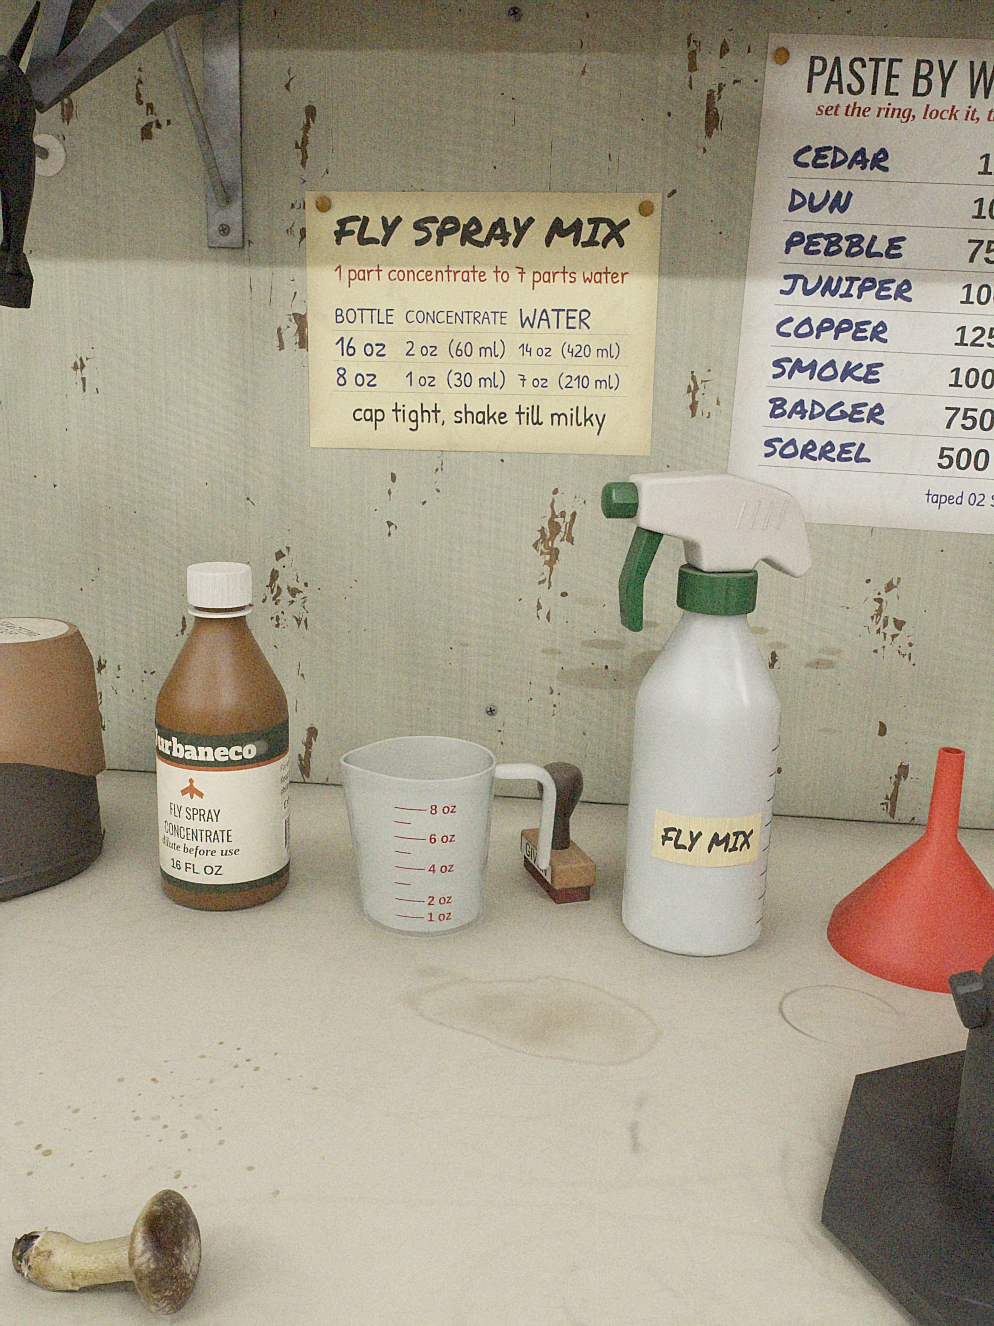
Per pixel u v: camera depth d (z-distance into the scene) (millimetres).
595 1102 517
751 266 749
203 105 760
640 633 811
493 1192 462
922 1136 480
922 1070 523
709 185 741
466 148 750
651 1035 568
